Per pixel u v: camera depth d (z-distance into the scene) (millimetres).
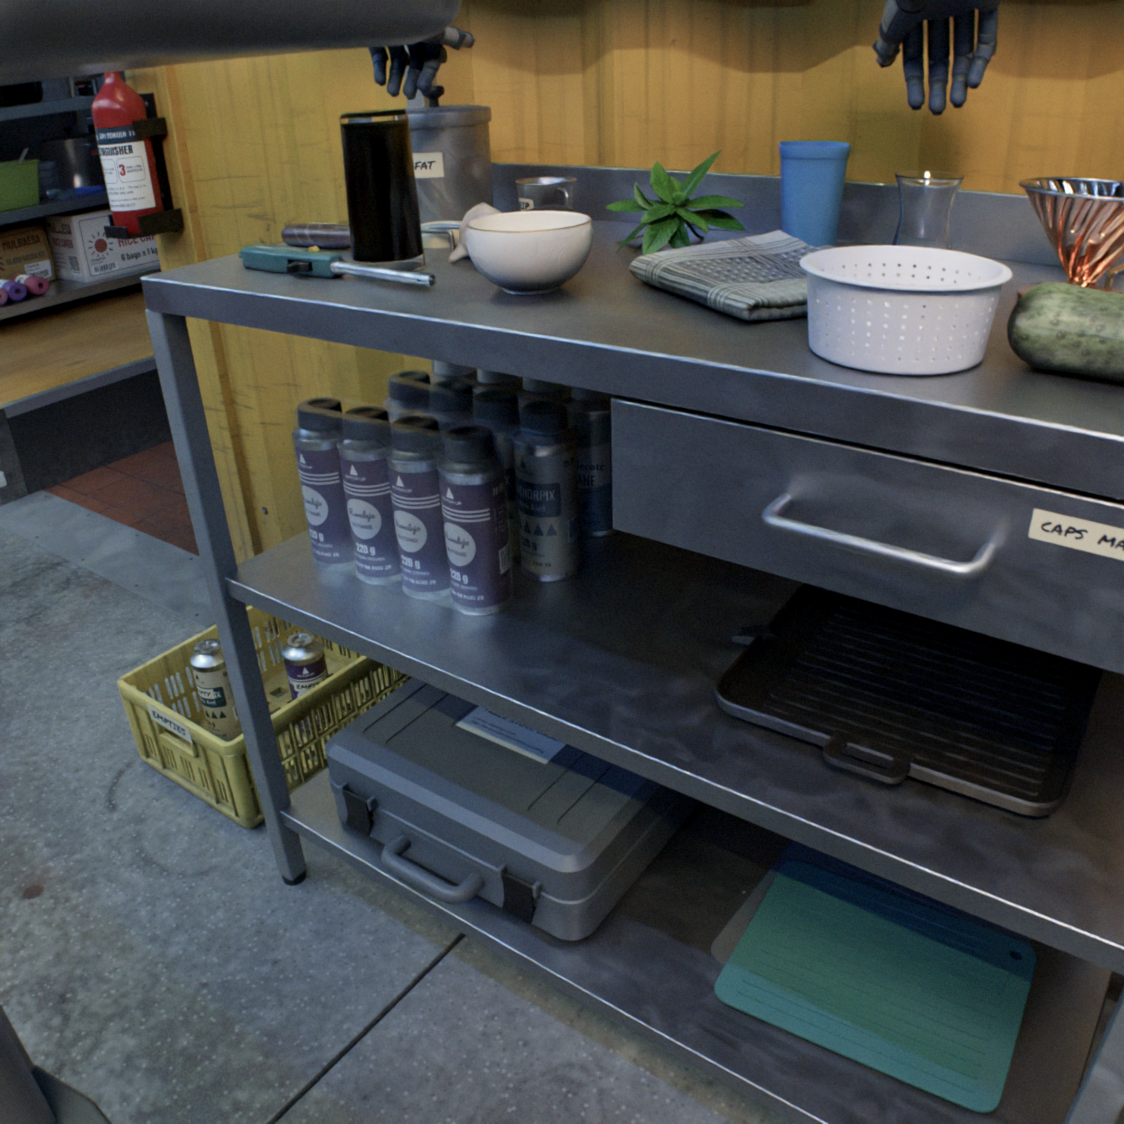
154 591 2123
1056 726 804
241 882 1368
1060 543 531
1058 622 551
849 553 616
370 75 1297
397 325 766
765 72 991
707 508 667
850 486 596
